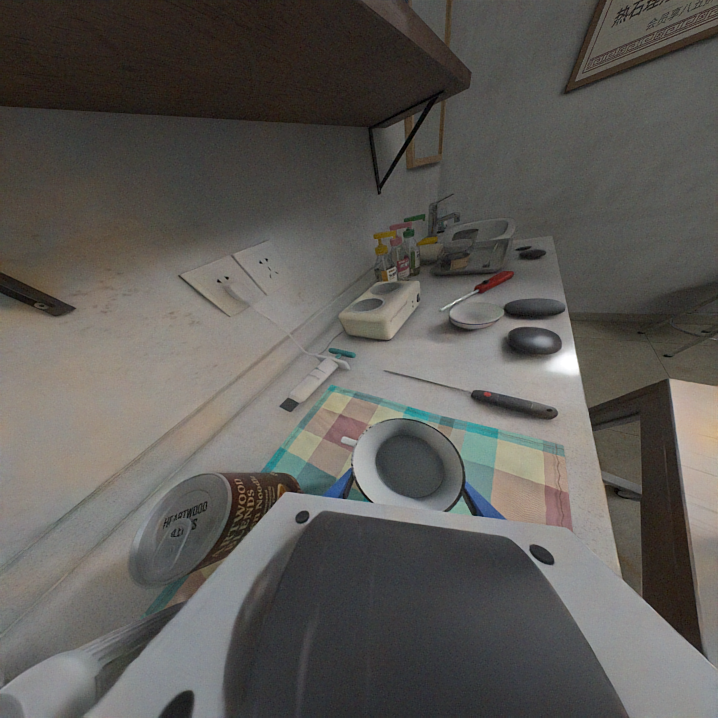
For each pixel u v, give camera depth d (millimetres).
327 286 476
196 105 195
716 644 143
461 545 51
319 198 384
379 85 271
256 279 315
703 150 640
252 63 167
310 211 375
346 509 84
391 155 548
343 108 305
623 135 669
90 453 220
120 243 196
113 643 103
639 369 956
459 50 647
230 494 143
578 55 581
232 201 266
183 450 288
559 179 805
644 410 295
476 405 251
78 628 182
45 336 176
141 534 138
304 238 381
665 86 578
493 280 442
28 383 175
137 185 195
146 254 213
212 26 128
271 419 317
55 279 172
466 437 224
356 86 254
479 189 920
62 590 209
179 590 185
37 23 100
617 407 345
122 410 232
